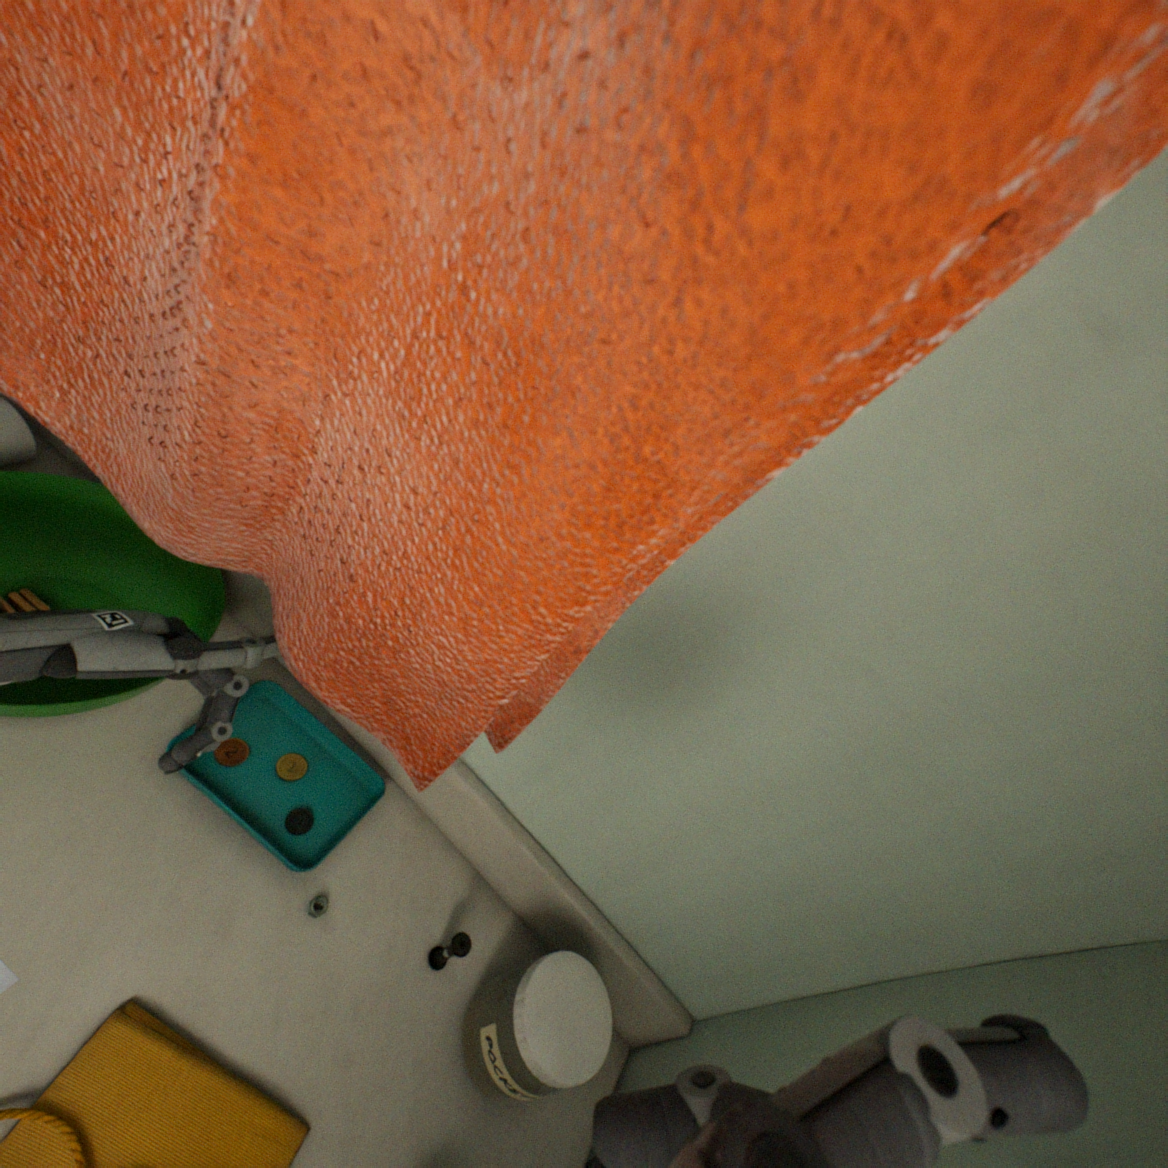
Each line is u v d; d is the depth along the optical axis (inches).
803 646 15.08
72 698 20.75
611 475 5.55
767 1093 6.75
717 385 4.81
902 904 16.89
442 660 7.84
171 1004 18.78
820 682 15.27
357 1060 20.14
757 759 17.09
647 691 17.89
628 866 21.43
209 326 6.64
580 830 21.86
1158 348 10.51
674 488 5.41
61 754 20.47
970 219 3.92
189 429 7.53
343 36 5.14
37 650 16.14
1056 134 3.67
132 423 8.50
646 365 4.95
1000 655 13.24
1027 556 12.31
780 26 3.81
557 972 20.26
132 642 17.19
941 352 11.61
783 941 19.44
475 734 8.38
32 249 7.99
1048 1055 5.78
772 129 4.00
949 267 4.06
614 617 7.93
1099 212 10.21
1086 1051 13.71
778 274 4.32
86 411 8.83
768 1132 4.75
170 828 20.73
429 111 5.37
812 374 4.57
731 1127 4.71
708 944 21.10
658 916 21.74
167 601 23.63
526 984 19.68
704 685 16.88
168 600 23.64
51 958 18.18
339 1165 18.91
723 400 4.85
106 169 7.19
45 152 7.29
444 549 6.98
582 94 4.59
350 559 7.91
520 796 22.67
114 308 7.93
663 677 17.42
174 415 7.59
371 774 24.09
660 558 7.23
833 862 17.35
